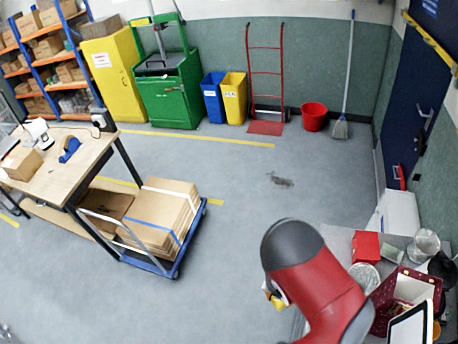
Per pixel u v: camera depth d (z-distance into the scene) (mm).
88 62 2837
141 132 3245
